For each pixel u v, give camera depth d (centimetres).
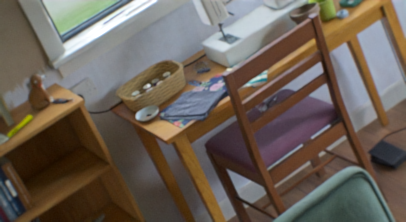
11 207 428.3
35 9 438.1
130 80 454.7
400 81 526.0
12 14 436.1
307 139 448.6
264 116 429.9
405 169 481.0
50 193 436.6
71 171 445.0
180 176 486.5
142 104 441.2
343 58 509.8
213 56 453.4
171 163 483.0
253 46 447.2
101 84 459.9
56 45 445.5
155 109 440.1
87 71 455.8
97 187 468.0
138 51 463.7
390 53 520.9
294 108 464.2
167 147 480.3
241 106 420.3
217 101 427.3
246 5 481.1
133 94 449.7
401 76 526.8
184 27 470.5
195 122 422.5
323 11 447.4
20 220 427.8
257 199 505.5
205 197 437.3
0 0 432.6
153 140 463.0
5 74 440.6
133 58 463.5
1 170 423.1
